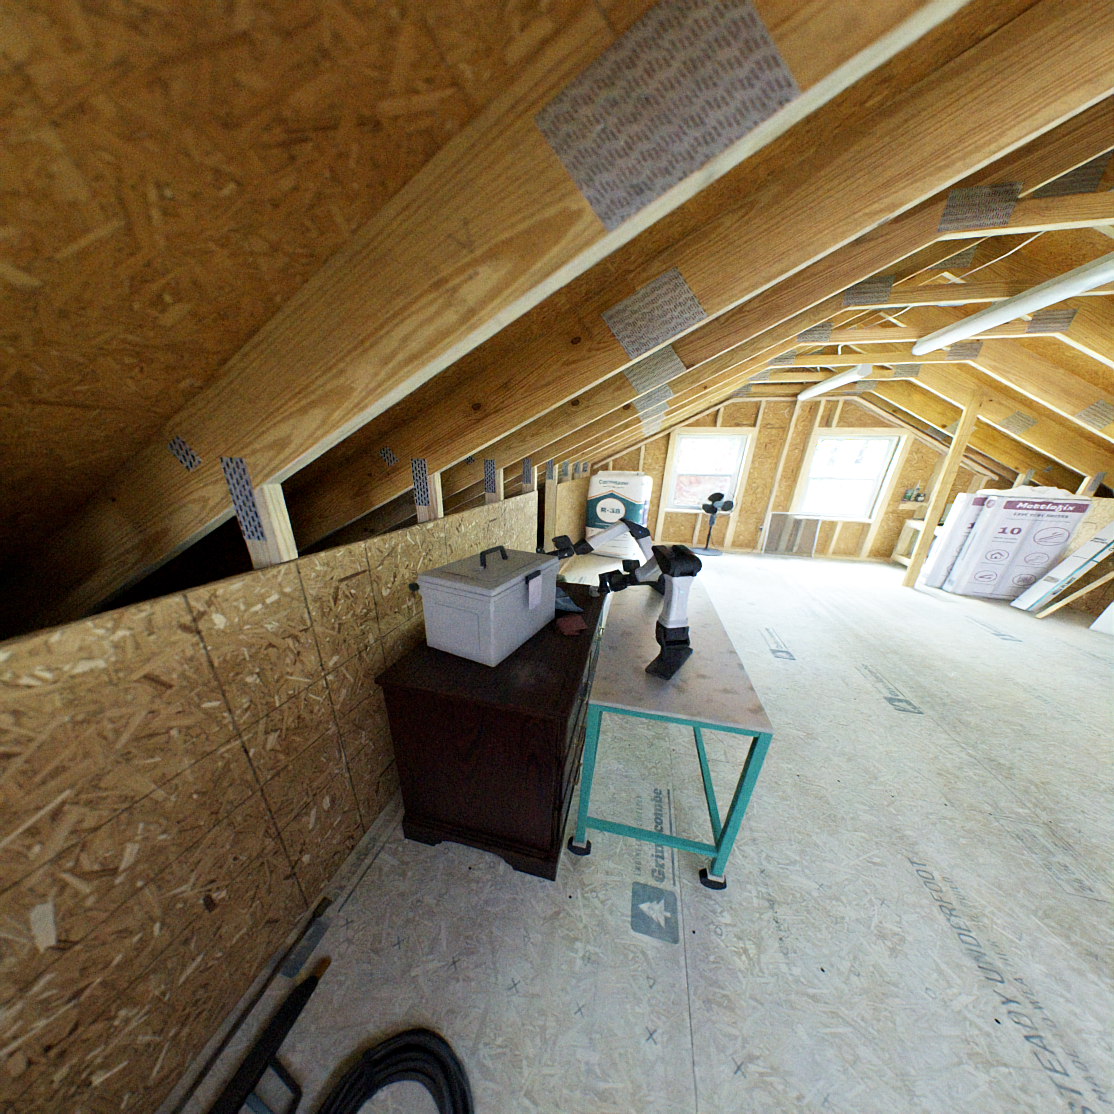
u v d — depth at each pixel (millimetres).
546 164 427
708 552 4609
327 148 397
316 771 915
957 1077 713
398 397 602
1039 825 1219
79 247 385
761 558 4490
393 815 1202
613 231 435
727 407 4388
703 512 4763
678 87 378
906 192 769
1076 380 2503
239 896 757
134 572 903
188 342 556
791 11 344
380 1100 673
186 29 283
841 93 653
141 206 375
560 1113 664
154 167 351
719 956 879
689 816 1222
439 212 471
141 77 296
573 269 471
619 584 1295
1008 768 1447
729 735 1587
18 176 318
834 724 1668
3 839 446
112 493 817
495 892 997
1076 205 1099
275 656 765
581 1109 669
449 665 953
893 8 329
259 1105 655
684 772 1394
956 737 1606
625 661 1031
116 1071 590
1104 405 2514
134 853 575
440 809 1064
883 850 1129
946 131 727
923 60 663
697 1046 743
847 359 2755
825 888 1025
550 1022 770
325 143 392
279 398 626
